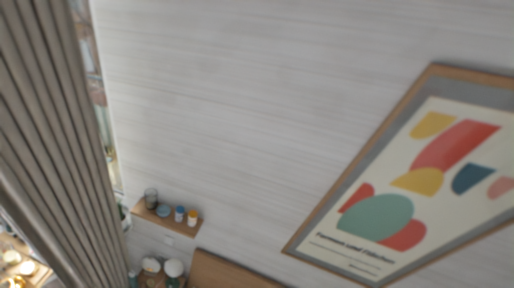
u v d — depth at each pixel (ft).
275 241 3.389
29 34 1.514
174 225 3.689
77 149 2.317
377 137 1.850
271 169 2.582
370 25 1.467
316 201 2.603
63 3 1.639
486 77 1.356
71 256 2.978
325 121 1.993
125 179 3.985
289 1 1.561
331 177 2.325
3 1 1.308
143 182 3.821
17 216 2.181
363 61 1.606
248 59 1.925
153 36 2.128
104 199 3.113
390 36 1.460
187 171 3.199
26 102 1.679
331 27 1.558
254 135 2.389
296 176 2.500
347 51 1.608
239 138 2.491
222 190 3.156
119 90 2.734
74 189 2.513
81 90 2.062
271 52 1.818
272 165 2.541
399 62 1.525
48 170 2.094
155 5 1.938
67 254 2.902
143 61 2.347
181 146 2.932
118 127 3.179
